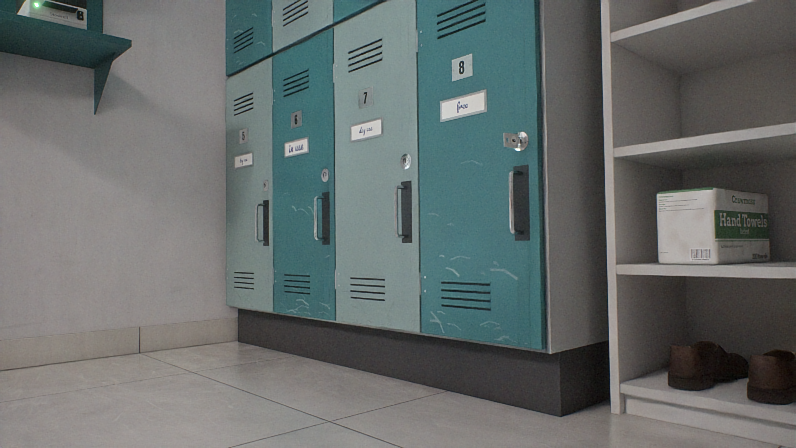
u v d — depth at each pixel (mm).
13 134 1586
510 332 1088
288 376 1429
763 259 1101
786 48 1145
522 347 1088
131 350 1765
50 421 1073
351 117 1456
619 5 1127
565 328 1077
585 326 1126
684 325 1285
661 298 1209
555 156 1074
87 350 1683
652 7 1229
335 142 1504
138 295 1794
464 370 1231
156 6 1863
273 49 1742
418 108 1286
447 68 1217
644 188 1173
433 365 1298
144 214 1815
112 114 1761
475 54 1161
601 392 1163
